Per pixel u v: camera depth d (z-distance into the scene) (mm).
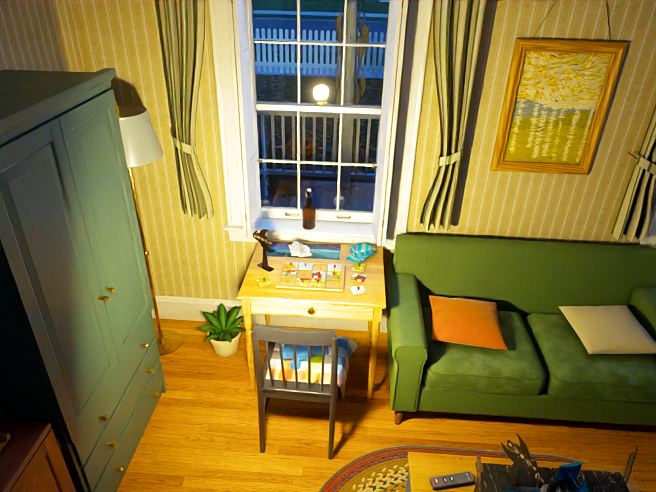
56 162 1784
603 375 2591
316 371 2612
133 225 2434
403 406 2760
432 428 2874
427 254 3056
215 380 3161
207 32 2675
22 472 1725
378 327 2767
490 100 2750
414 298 2876
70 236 1891
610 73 2616
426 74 2705
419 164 2964
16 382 1821
